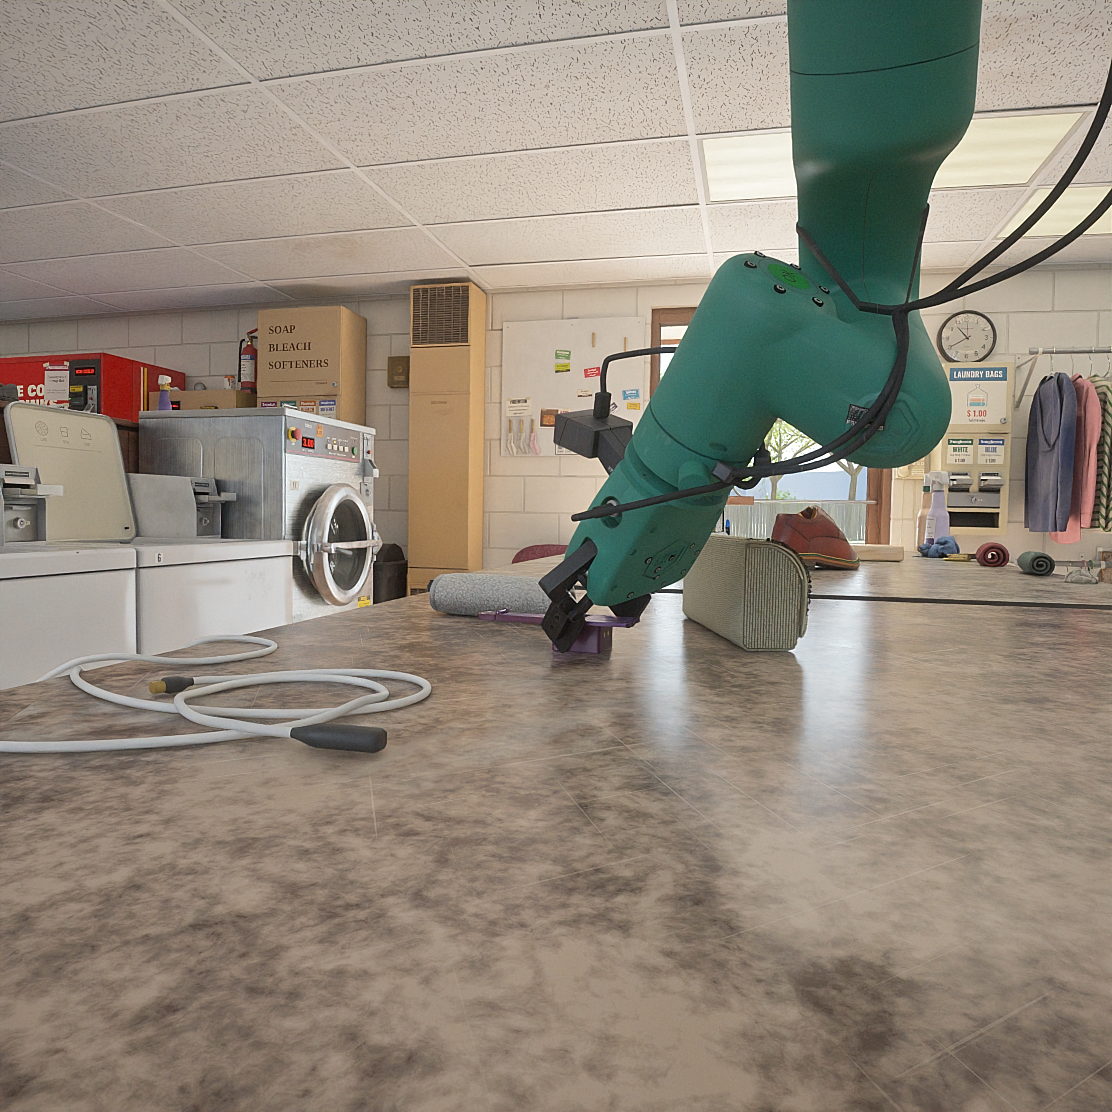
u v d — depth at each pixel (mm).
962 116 356
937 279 3920
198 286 4467
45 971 183
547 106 2439
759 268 437
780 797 312
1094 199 3015
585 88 2330
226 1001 174
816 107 365
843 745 385
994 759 364
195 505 2530
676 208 3239
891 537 4029
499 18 1997
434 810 293
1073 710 460
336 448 2943
